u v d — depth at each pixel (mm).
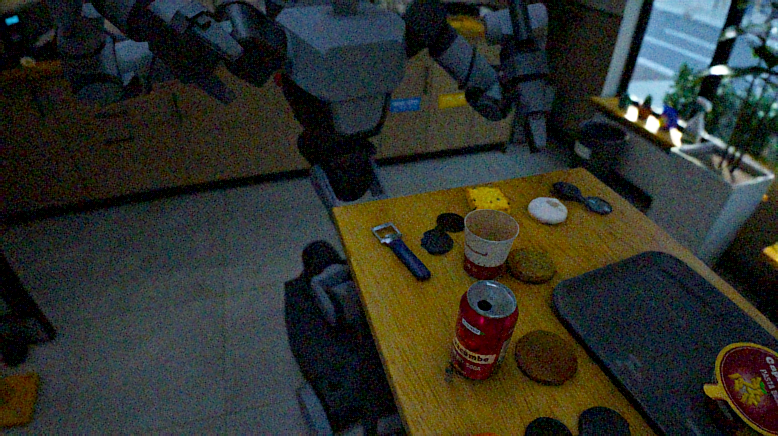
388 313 570
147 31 466
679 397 459
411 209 777
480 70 995
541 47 750
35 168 2026
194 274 1930
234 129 2287
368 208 777
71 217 2271
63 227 2191
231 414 1376
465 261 628
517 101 780
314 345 1429
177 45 457
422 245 686
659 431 429
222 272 1947
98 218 2270
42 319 1512
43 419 1285
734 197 1574
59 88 1854
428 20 922
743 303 587
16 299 1401
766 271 1799
